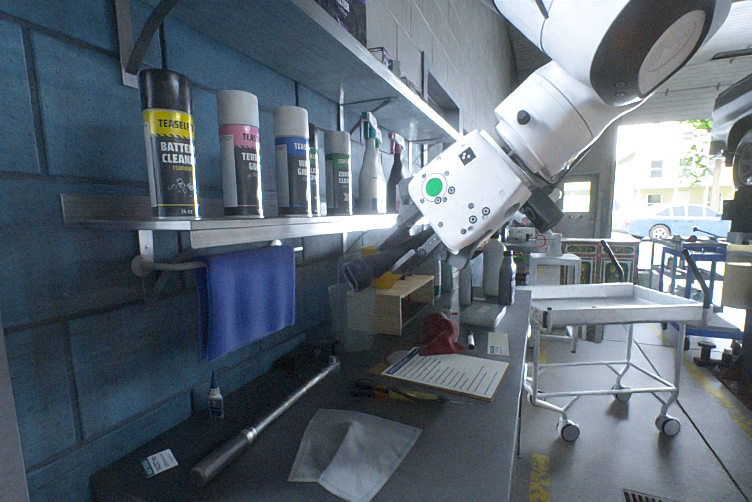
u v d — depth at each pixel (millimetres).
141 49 605
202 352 691
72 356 567
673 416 2332
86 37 566
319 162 1169
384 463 609
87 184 576
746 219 2462
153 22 585
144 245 656
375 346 1144
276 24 720
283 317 864
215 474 574
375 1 1497
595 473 1838
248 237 535
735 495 1686
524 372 1203
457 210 384
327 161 903
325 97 1186
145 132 510
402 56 1800
